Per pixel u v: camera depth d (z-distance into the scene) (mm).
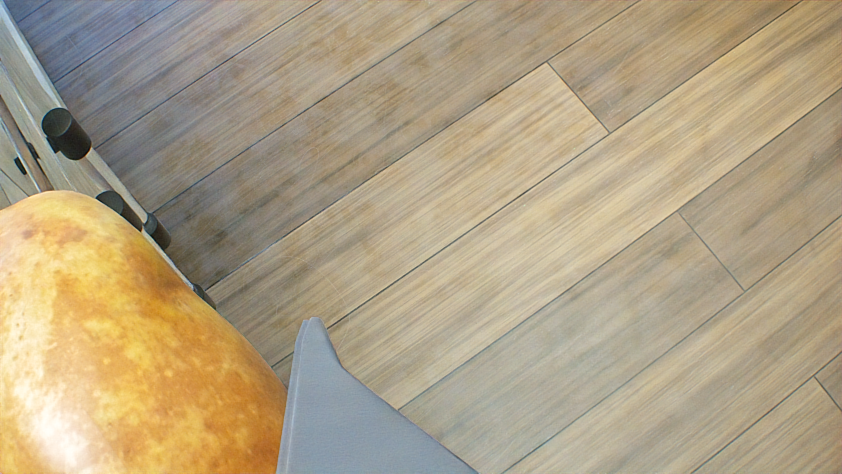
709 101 1272
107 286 159
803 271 1191
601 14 1325
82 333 152
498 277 1220
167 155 1308
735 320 1179
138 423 149
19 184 554
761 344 1167
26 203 171
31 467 145
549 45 1315
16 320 152
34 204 170
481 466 1149
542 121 1281
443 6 1347
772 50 1289
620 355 1177
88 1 1399
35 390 148
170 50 1360
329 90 1319
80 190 891
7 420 147
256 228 1265
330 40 1343
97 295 157
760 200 1224
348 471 105
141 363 154
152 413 150
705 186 1236
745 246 1207
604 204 1239
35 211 168
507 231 1237
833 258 1193
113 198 560
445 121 1291
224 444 155
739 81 1278
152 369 154
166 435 150
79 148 598
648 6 1324
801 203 1219
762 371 1156
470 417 1168
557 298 1205
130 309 158
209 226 1271
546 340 1190
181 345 161
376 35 1340
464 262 1229
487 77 1307
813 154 1238
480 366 1186
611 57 1303
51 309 153
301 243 1253
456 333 1202
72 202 171
